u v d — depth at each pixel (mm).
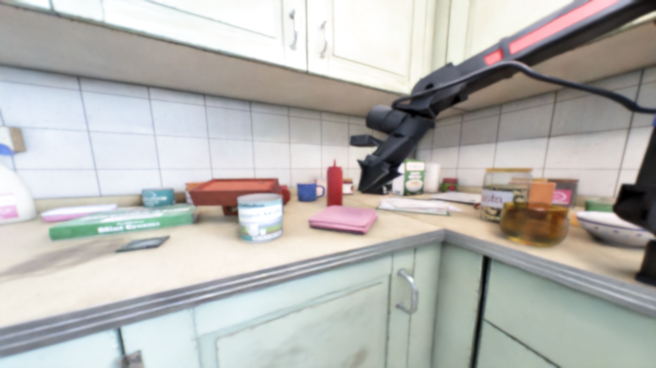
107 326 175
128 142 592
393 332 374
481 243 329
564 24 204
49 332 159
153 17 360
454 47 620
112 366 187
